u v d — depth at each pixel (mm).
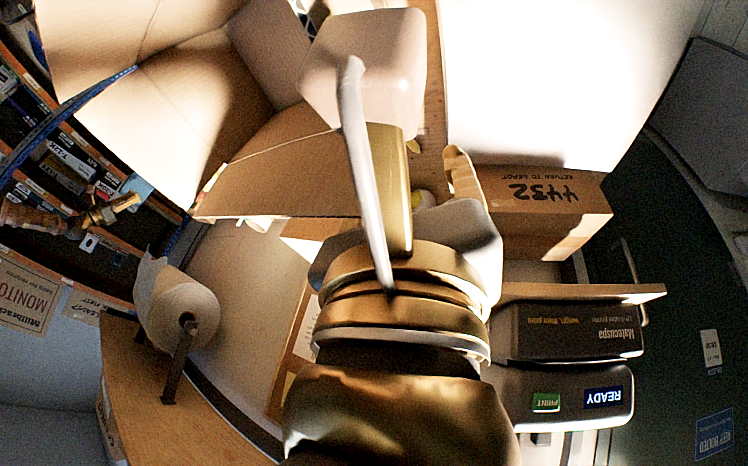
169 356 490
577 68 117
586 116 154
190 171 199
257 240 784
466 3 112
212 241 911
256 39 201
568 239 279
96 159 515
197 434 236
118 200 346
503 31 123
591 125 159
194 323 414
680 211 260
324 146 156
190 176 200
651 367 157
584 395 107
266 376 445
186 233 1106
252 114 278
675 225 258
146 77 114
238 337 541
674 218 268
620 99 113
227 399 397
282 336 510
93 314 508
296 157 164
